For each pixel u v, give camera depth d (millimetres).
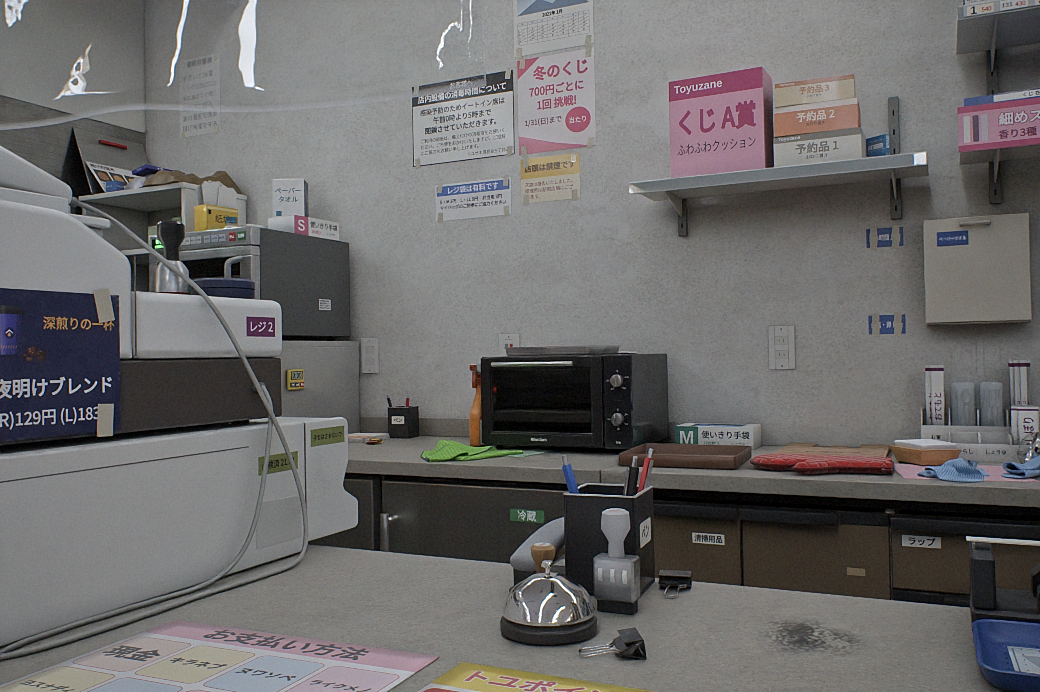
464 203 2882
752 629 770
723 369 2514
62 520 805
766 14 2468
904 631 757
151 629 797
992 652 683
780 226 2448
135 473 879
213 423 1011
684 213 2549
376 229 3033
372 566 1029
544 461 2173
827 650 713
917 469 1896
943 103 2272
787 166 2203
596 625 764
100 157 3274
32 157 3074
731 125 2297
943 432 2146
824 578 1817
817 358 2403
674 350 2576
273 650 733
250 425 1065
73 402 839
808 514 1799
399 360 2989
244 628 800
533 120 2777
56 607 798
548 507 2081
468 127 2878
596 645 736
